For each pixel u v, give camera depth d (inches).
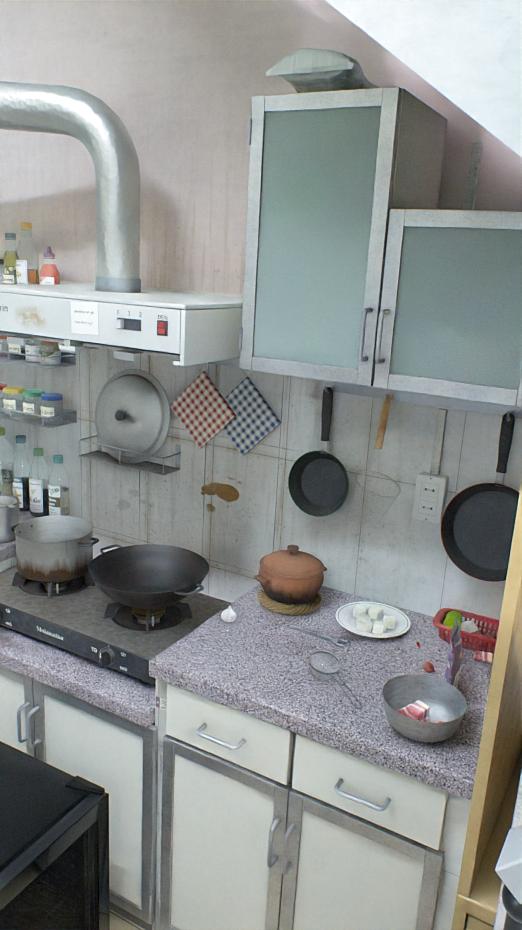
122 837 74.44
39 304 72.10
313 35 71.88
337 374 63.29
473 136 66.68
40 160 92.01
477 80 34.33
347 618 75.41
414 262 58.23
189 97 79.94
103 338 69.02
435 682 60.63
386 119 56.71
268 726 61.58
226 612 73.90
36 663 75.28
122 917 78.27
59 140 89.88
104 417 91.68
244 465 86.05
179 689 65.76
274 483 84.54
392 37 35.78
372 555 80.28
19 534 85.27
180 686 65.17
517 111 33.78
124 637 74.37
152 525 95.10
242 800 65.18
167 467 90.87
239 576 89.89
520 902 17.97
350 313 61.78
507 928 18.95
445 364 58.74
